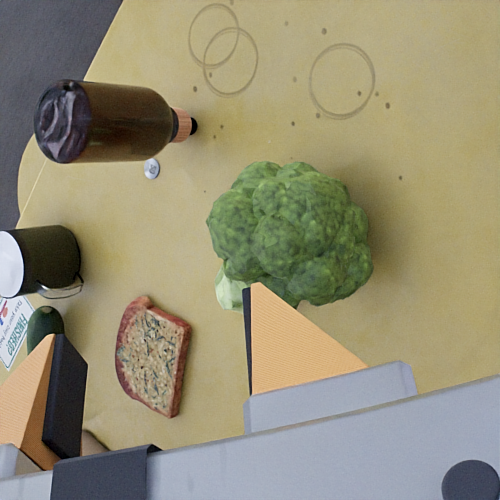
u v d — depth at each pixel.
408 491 0.069
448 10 0.568
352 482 0.072
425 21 0.581
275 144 0.687
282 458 0.076
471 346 0.589
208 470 0.078
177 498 0.076
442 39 0.575
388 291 0.631
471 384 0.076
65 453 0.125
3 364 1.011
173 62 0.753
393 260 0.625
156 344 0.794
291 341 0.116
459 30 0.565
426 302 0.610
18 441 0.115
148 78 0.777
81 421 0.135
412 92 0.597
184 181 0.760
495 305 0.573
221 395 0.761
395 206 0.619
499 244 0.566
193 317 0.773
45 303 0.930
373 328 0.644
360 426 0.076
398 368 0.099
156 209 0.789
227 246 0.550
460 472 0.067
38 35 1.665
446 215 0.591
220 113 0.722
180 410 0.800
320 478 0.073
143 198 0.799
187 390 0.790
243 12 0.692
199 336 0.771
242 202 0.561
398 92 0.605
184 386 0.792
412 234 0.612
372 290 0.641
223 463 0.078
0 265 0.822
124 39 0.794
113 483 0.079
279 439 0.078
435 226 0.598
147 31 0.771
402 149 0.609
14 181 1.990
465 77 0.567
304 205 0.553
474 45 0.559
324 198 0.560
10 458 0.109
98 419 0.891
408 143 0.605
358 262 0.588
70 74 1.841
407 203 0.612
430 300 0.608
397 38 0.599
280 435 0.078
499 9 0.541
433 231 0.600
